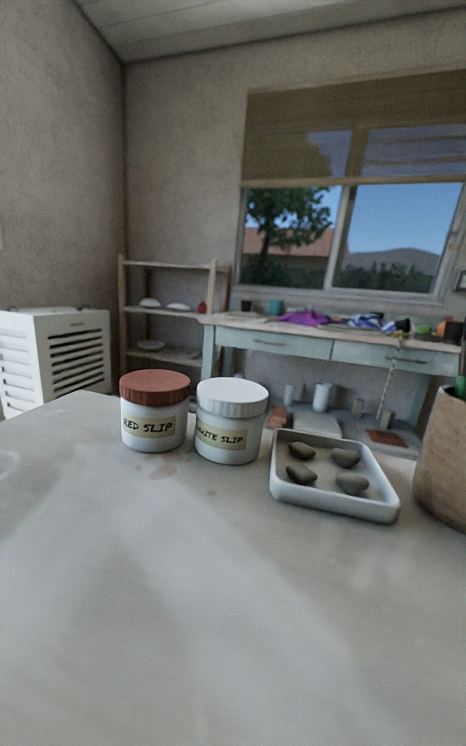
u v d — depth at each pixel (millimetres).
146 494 247
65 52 1519
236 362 2262
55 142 1548
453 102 1449
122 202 2152
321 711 125
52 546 192
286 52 1646
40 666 133
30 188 1456
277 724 120
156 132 1982
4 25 1231
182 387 302
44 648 139
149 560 188
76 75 1604
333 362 2032
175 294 2267
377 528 230
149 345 2129
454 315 1737
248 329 1488
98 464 282
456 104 1450
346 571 191
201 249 2106
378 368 1951
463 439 216
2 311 1276
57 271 1695
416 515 248
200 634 150
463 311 1718
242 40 1674
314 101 1624
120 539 201
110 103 1878
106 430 347
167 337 2394
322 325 1495
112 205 2053
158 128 1971
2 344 1342
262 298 2065
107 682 129
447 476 228
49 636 144
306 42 1606
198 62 1793
